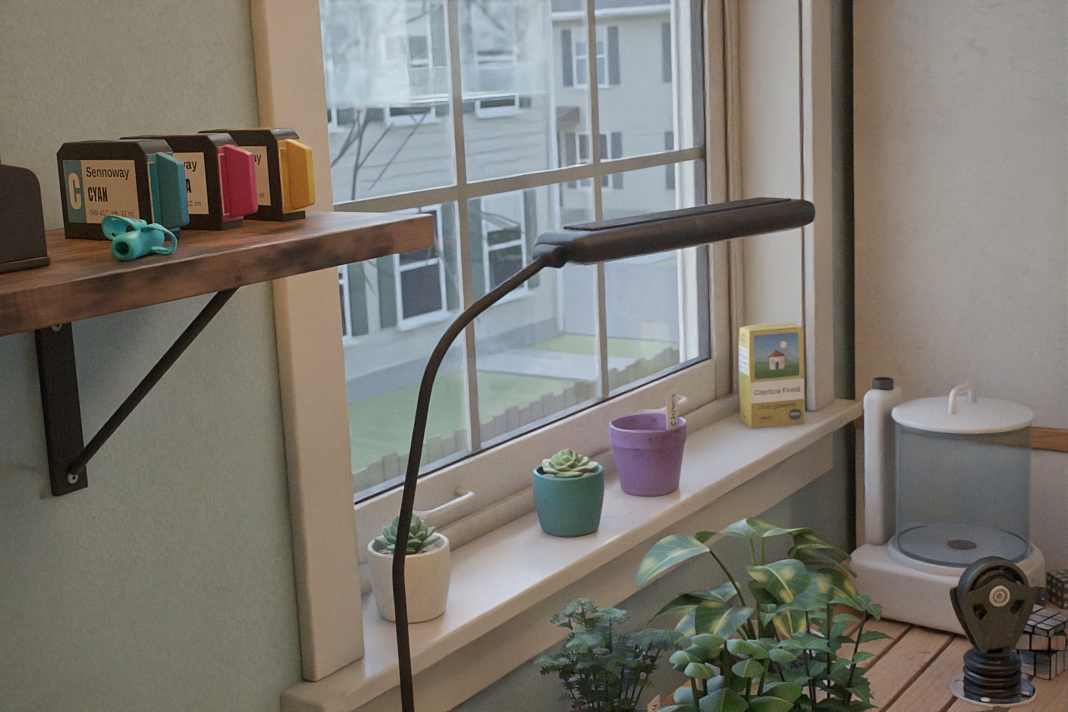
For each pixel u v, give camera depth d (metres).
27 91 0.892
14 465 0.902
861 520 2.005
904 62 1.859
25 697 0.919
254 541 1.079
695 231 1.179
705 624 1.292
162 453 1.000
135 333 0.973
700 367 1.844
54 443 0.917
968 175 1.836
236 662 1.071
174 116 0.989
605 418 1.661
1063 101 1.754
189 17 0.994
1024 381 1.841
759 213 1.231
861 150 1.912
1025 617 1.489
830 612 1.282
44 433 0.918
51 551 0.929
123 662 0.983
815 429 1.810
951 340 1.886
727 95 1.846
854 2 1.883
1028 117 1.781
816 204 1.841
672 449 1.542
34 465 0.914
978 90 1.811
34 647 0.923
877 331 1.943
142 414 0.983
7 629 0.905
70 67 0.917
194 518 1.028
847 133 1.949
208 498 1.038
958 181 1.845
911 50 1.851
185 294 0.723
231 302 1.044
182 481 1.016
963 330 1.875
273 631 1.101
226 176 0.844
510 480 1.512
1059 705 1.468
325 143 1.091
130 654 0.988
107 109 0.942
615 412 1.678
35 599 0.921
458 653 1.275
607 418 1.665
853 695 1.513
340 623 1.140
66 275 0.680
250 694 1.085
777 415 1.820
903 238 1.900
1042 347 1.820
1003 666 1.479
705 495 1.575
